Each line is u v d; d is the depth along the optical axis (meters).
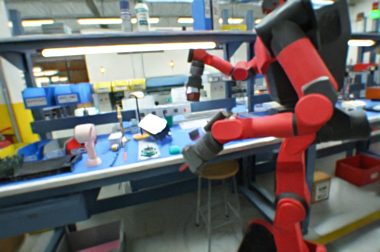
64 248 1.230
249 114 1.686
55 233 1.382
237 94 4.175
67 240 1.290
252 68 0.956
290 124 0.471
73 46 1.025
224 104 1.656
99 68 4.347
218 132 0.570
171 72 4.847
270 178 2.135
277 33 0.487
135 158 0.868
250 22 1.606
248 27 1.622
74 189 0.774
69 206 0.735
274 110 1.404
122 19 1.102
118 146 0.990
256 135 0.534
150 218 1.654
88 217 0.806
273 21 0.492
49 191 0.747
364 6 5.158
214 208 1.716
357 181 1.794
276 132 0.495
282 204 0.773
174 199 1.907
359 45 2.079
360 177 1.763
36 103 1.002
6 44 0.929
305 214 0.746
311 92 0.430
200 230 1.469
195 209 1.726
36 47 0.971
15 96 1.356
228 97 1.687
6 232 0.711
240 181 1.879
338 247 1.190
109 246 1.336
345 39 0.533
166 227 1.531
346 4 0.513
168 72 4.826
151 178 1.879
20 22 1.198
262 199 1.778
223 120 0.566
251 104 1.736
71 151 0.972
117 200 1.549
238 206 1.266
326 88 0.413
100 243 1.377
